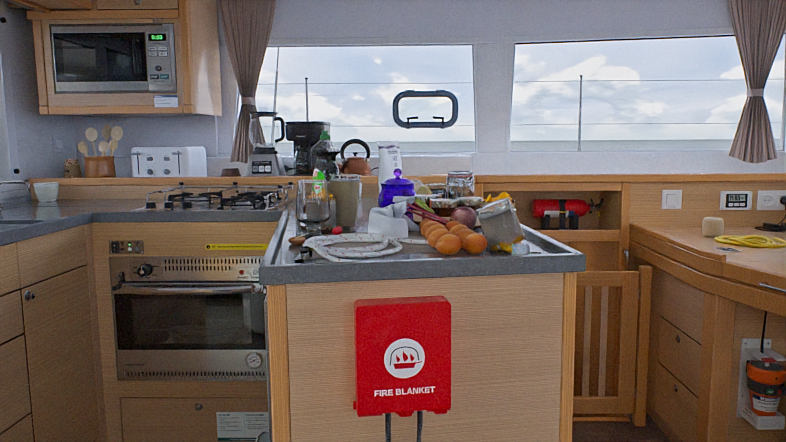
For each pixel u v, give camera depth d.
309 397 1.138
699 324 2.010
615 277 2.369
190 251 1.983
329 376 1.139
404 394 1.117
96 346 2.005
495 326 1.179
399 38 2.896
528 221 2.902
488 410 1.199
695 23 2.724
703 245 2.143
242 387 2.039
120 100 2.529
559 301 1.193
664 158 2.821
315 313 1.120
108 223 1.976
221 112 2.910
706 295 1.951
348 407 1.153
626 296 2.377
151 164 2.673
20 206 2.298
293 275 1.092
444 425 1.188
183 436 2.065
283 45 2.925
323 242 1.366
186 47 2.489
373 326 1.092
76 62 2.509
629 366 2.413
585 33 2.815
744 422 1.961
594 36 2.809
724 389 1.926
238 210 2.046
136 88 2.508
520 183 2.574
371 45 2.920
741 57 2.675
